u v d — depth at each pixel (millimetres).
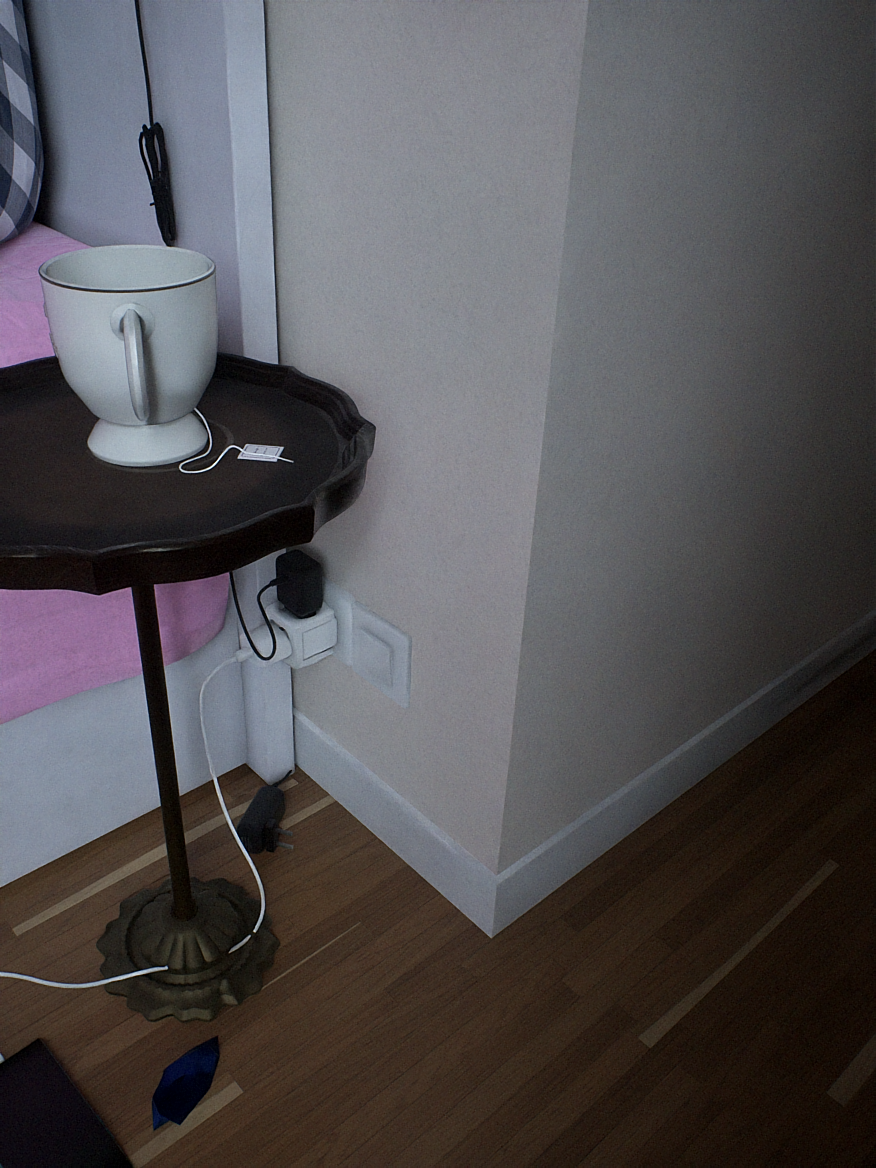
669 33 621
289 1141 785
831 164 811
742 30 666
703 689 1074
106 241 978
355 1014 882
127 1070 830
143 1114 799
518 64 615
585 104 597
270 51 786
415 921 970
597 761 973
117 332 589
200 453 672
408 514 849
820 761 1190
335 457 675
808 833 1089
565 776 941
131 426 650
